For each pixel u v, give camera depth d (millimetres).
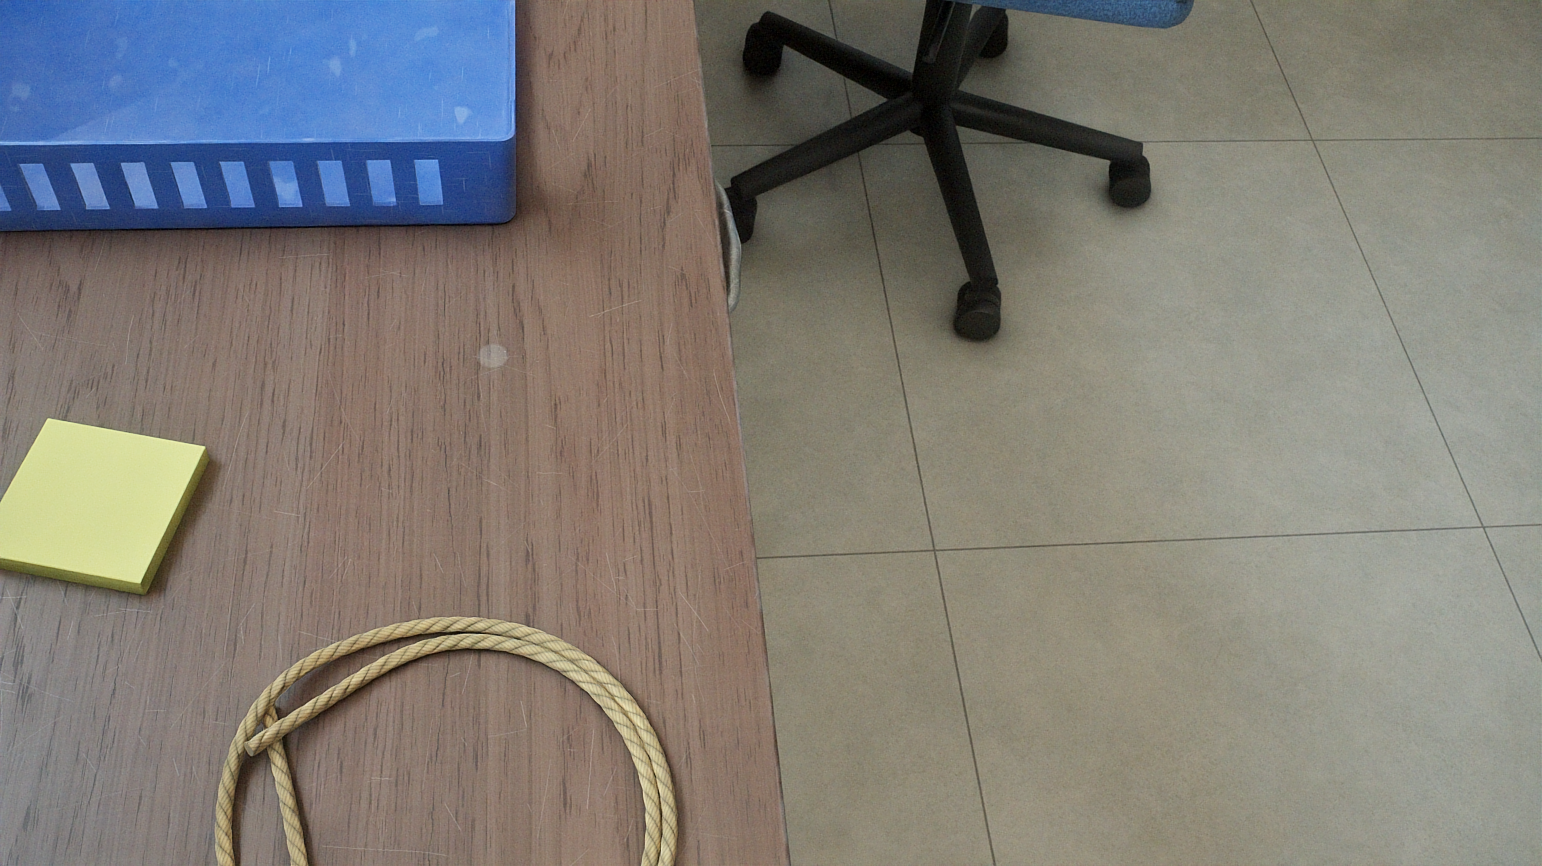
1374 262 1958
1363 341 1875
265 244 844
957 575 1629
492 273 845
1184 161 2041
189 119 891
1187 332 1861
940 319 1841
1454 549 1701
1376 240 1982
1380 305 1914
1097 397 1789
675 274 856
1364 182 2045
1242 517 1704
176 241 840
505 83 930
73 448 744
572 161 902
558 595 729
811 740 1502
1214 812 1492
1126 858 1457
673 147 916
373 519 746
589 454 779
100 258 829
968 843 1453
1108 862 1453
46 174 856
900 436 1732
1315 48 2205
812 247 1893
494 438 780
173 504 730
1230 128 2088
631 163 905
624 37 971
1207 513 1703
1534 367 1873
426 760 675
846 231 1914
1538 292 1950
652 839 655
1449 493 1747
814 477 1689
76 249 831
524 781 673
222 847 638
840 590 1606
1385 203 2025
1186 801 1496
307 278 832
